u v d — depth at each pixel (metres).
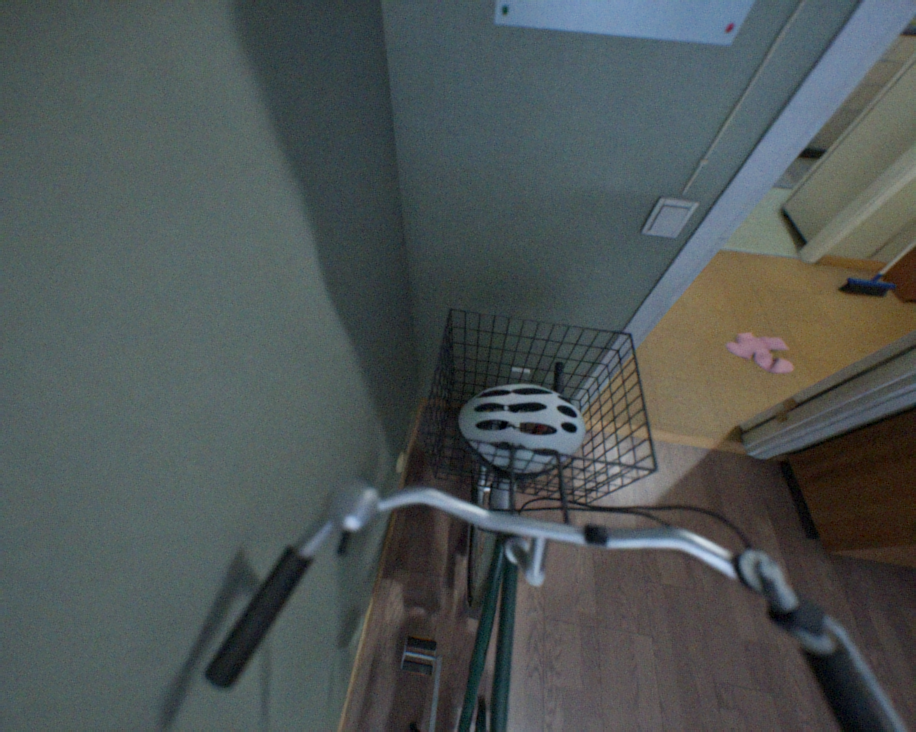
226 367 0.310
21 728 0.194
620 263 0.824
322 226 0.442
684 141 0.599
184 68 0.228
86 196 0.185
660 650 1.156
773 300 2.130
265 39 0.295
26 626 0.189
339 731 0.970
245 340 0.330
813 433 1.302
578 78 0.550
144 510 0.250
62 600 0.205
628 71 0.534
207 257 0.271
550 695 1.084
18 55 0.152
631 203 0.702
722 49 0.498
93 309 0.197
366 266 0.623
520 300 0.978
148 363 0.235
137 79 0.201
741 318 2.034
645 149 0.618
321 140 0.408
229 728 0.410
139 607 0.259
